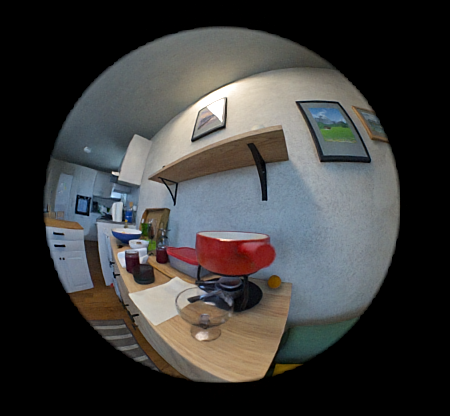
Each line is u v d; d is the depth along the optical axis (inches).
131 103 29.79
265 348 3.10
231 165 20.82
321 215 12.88
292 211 15.58
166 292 10.46
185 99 37.26
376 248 4.97
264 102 20.02
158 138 53.68
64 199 38.24
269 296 10.72
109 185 103.76
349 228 9.65
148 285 10.79
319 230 12.75
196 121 31.74
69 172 48.26
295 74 14.11
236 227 20.42
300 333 5.98
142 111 38.17
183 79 25.56
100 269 37.68
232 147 15.15
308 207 14.22
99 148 54.31
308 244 13.39
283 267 14.82
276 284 11.99
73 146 30.18
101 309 12.32
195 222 26.10
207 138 28.41
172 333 4.44
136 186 56.46
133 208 52.57
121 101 25.28
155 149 51.67
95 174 79.09
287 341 5.88
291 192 15.98
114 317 13.43
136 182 52.08
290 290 11.08
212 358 2.52
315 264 12.04
